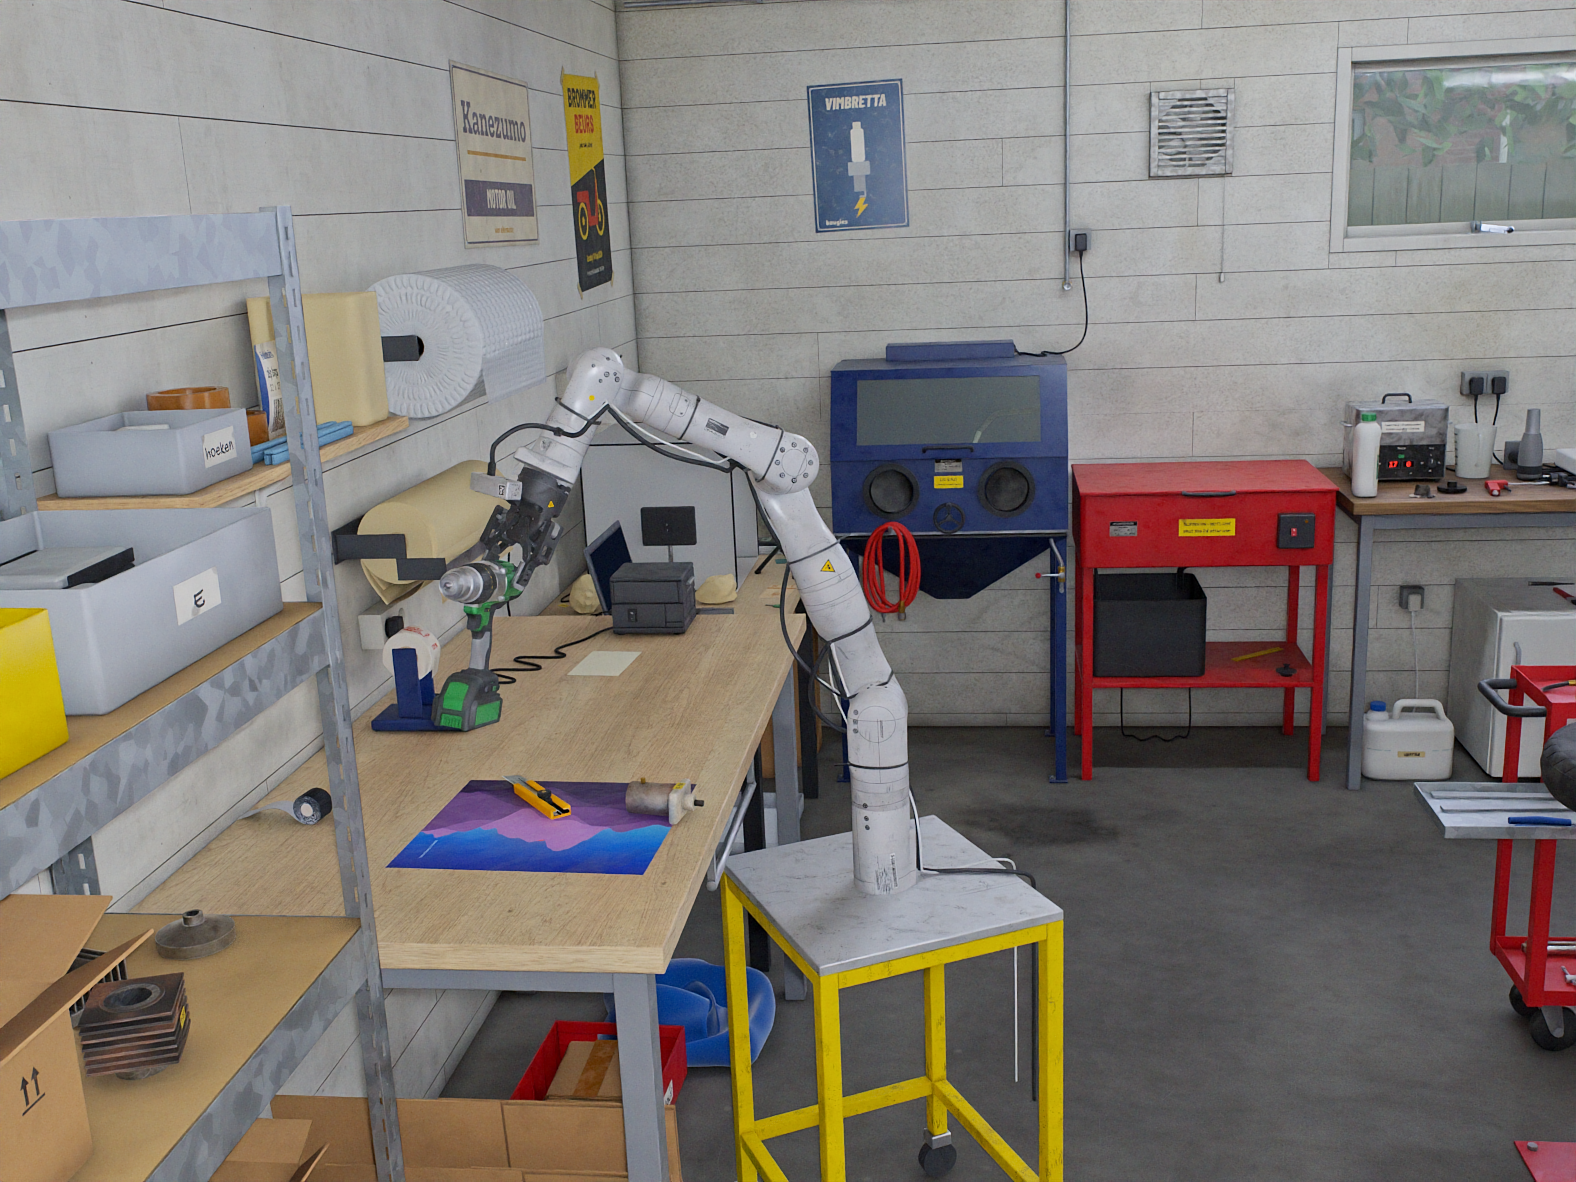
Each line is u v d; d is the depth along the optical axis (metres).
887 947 2.309
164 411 2.058
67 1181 1.418
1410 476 4.703
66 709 1.436
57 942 1.459
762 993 3.501
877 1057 3.357
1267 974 3.636
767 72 4.927
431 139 3.288
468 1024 3.466
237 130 2.437
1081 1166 2.955
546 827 2.321
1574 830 2.845
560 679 3.047
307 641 1.756
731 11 4.893
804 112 4.944
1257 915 3.929
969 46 4.837
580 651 3.232
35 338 1.915
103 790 1.350
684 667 3.090
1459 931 3.802
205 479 1.929
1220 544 4.608
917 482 4.656
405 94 3.144
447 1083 3.328
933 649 5.337
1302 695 5.225
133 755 1.398
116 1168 1.435
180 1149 1.471
